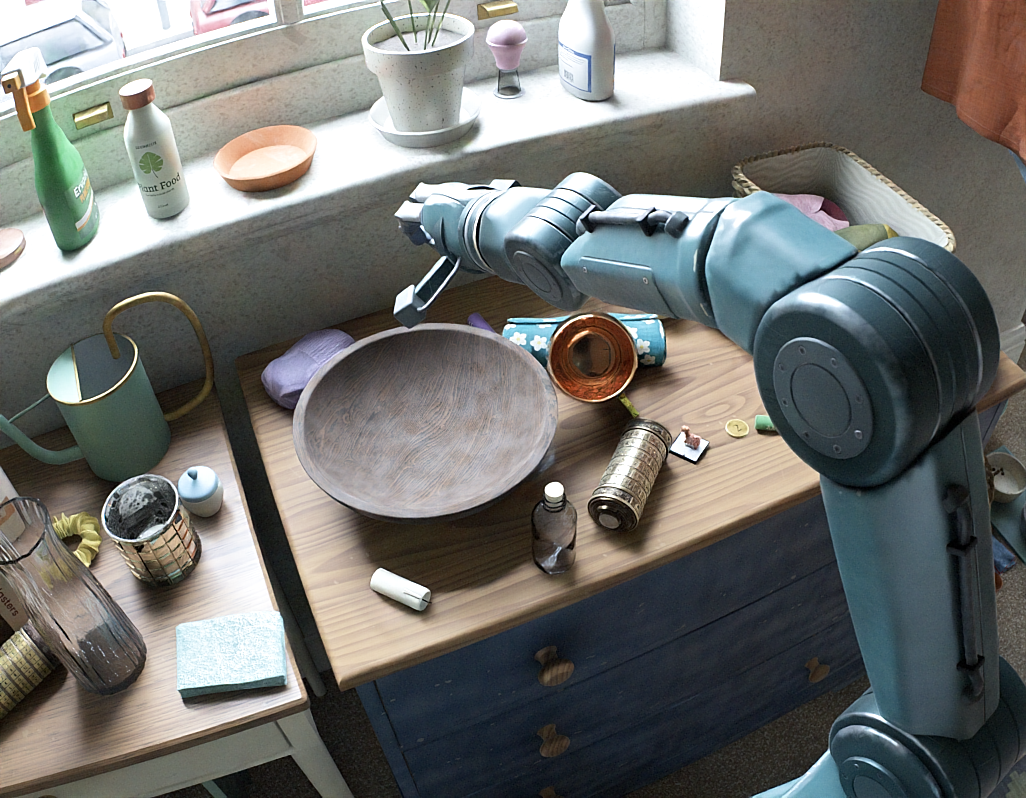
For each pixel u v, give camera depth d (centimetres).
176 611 77.6
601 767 119.0
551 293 53.4
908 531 34.8
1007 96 93.4
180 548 78.0
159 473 89.8
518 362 88.5
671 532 80.9
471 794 106.2
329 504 85.0
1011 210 153.6
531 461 78.5
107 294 89.7
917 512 34.4
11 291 81.4
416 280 107.8
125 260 84.7
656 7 109.1
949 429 34.3
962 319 32.6
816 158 111.9
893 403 31.2
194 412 96.1
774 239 36.9
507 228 55.3
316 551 81.1
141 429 86.6
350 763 141.0
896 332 31.3
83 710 69.9
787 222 37.7
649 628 92.0
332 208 94.0
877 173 105.5
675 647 98.8
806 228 37.3
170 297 83.3
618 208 46.5
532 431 84.1
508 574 78.6
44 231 89.1
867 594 37.6
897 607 36.4
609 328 91.4
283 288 100.4
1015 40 88.3
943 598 35.5
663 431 83.9
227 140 98.2
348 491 79.4
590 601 82.1
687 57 109.9
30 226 90.3
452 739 91.4
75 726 68.7
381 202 96.8
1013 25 87.2
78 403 80.0
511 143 95.6
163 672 73.0
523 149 96.4
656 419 91.0
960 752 37.9
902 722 38.9
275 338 104.6
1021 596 154.5
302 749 80.9
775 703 135.2
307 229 96.5
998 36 89.1
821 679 126.4
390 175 92.0
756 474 85.2
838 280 33.8
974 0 90.1
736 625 102.5
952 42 96.8
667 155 110.5
